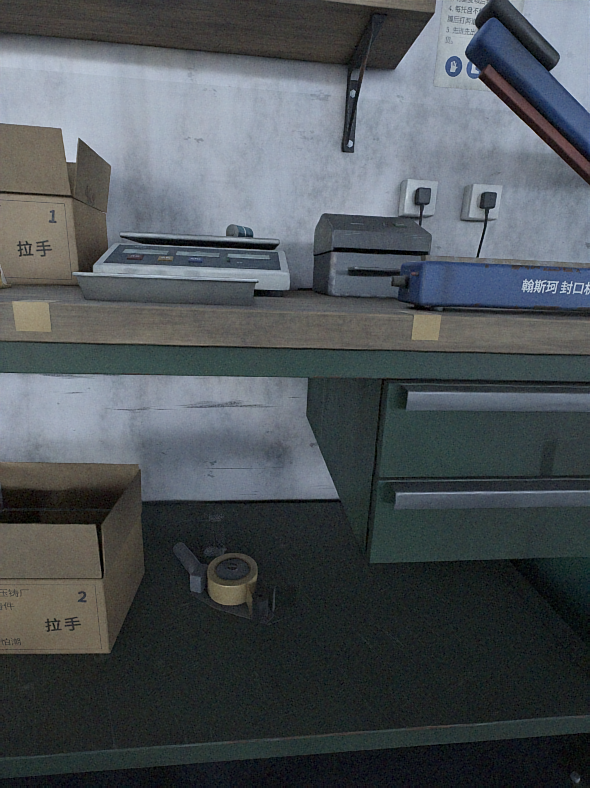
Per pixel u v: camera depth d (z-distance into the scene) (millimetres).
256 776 766
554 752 826
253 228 1124
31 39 967
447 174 1134
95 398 1207
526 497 534
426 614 894
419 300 516
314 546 1105
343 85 1053
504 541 584
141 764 632
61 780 748
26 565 711
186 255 735
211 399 1241
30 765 612
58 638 758
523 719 686
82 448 1244
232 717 670
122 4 836
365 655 791
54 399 1197
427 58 1055
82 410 1213
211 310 432
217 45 972
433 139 1107
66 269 829
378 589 961
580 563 951
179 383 1219
